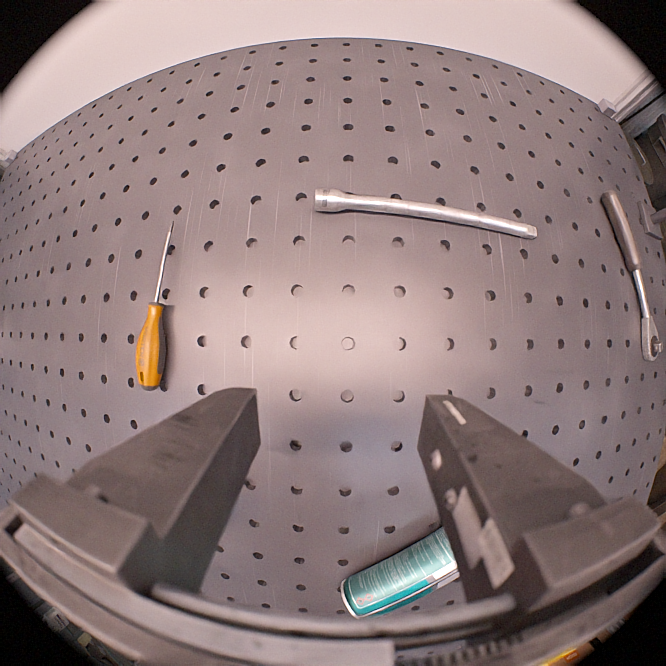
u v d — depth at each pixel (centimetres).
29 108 23.3
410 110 29.4
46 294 30.1
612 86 22.2
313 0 22.6
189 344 28.8
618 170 28.2
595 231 28.6
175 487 5.3
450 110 29.3
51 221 30.8
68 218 30.5
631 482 25.8
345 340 29.6
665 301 26.9
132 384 29.7
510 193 28.6
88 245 30.0
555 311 27.8
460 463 6.7
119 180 30.4
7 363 30.0
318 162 29.4
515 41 23.9
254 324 28.7
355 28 28.5
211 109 30.4
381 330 28.3
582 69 22.8
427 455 9.6
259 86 30.3
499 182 28.7
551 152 28.7
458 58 29.9
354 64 30.1
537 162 28.7
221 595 27.2
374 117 29.5
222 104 30.4
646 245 27.5
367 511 27.4
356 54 30.3
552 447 27.0
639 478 25.7
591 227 28.0
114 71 27.3
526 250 28.2
